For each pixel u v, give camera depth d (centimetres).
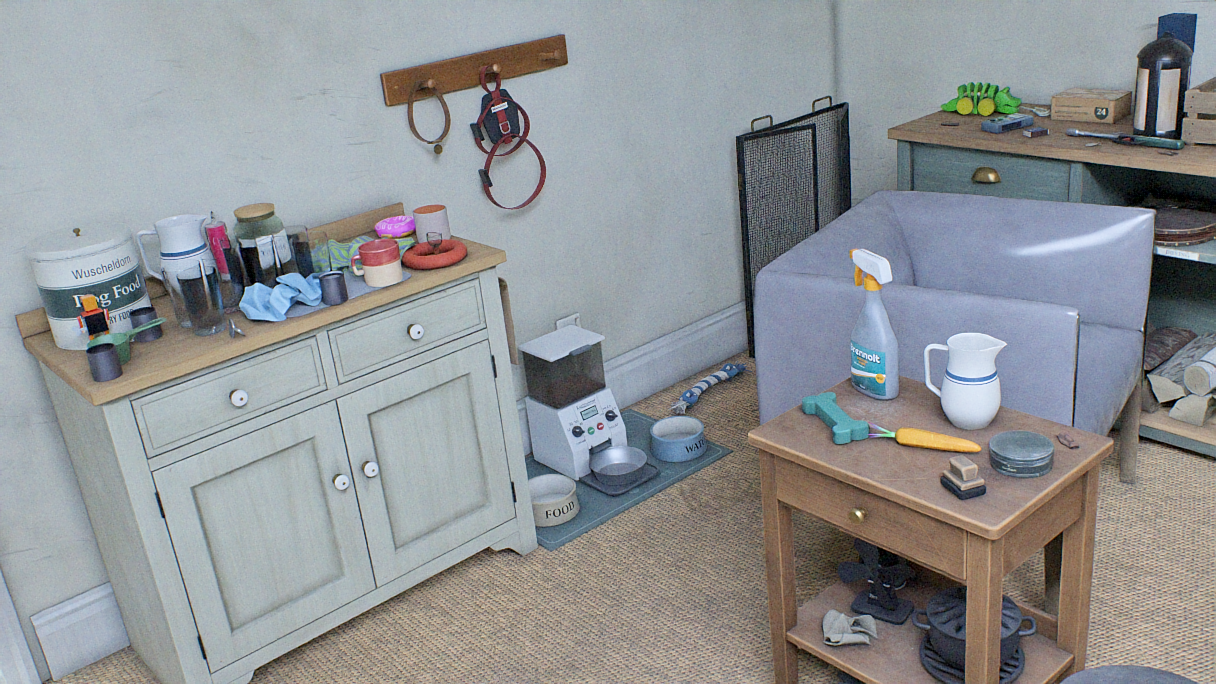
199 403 222.0
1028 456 179.2
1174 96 280.8
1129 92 311.1
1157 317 330.0
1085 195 293.8
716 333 380.9
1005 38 341.7
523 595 271.8
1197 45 300.8
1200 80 303.1
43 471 249.7
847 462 190.4
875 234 277.2
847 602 223.7
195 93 252.6
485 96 295.9
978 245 275.8
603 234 340.7
